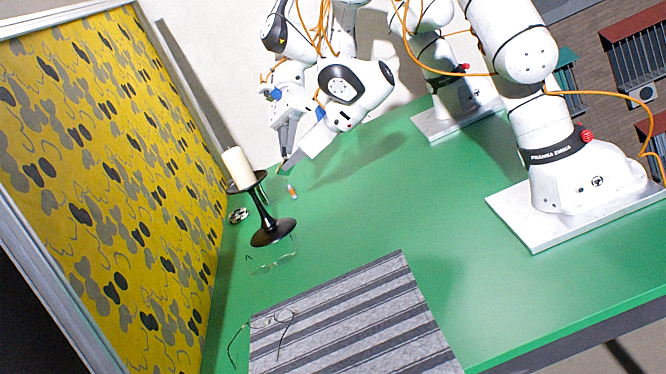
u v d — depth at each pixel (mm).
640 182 1264
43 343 1104
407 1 1194
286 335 1363
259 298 1576
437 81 2053
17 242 921
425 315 1214
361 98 1502
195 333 1470
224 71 2618
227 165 1817
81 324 963
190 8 2530
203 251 1809
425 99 2453
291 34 1717
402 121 2333
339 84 1460
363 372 1142
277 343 1350
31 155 1100
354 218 1756
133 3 2284
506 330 1086
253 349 1370
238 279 1726
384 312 1281
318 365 1219
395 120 2380
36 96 1221
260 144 2729
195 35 2564
